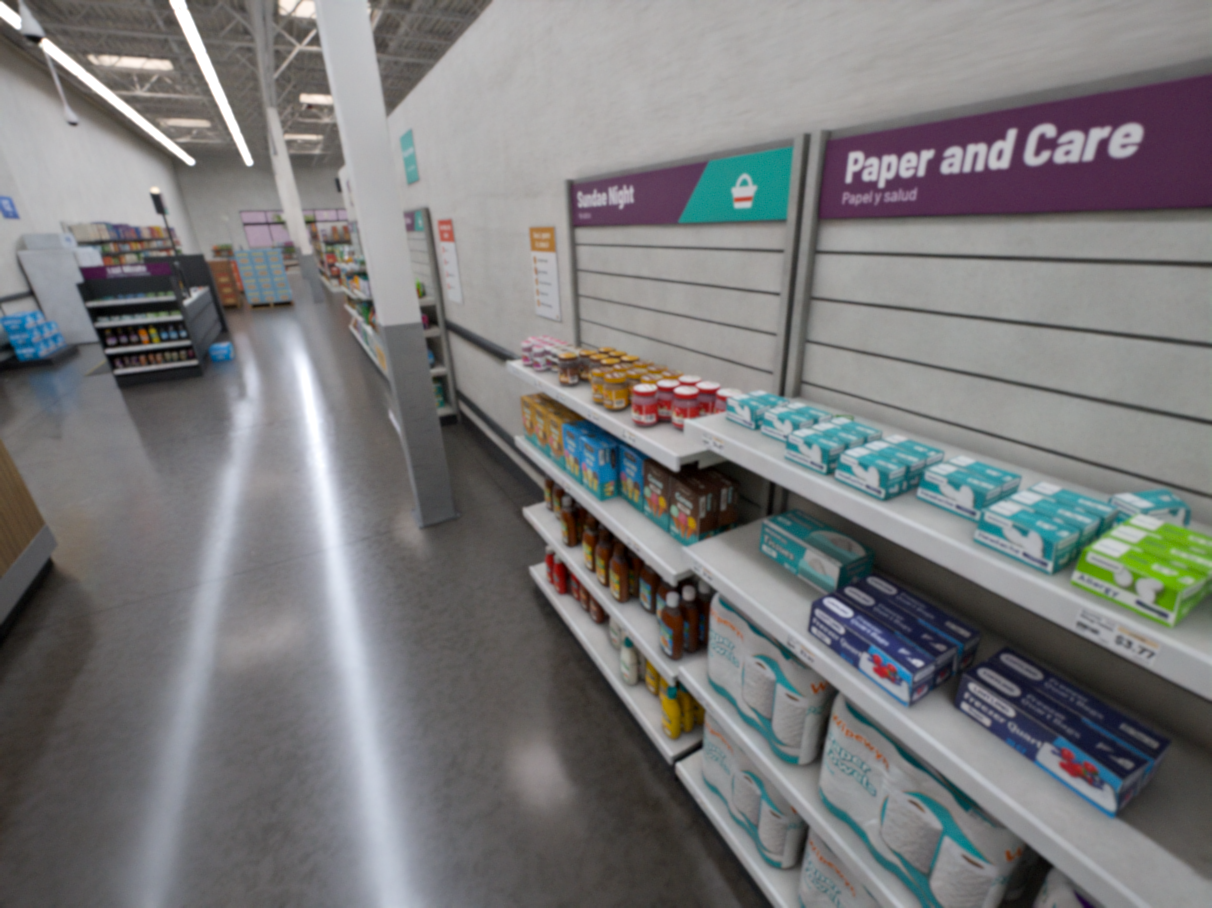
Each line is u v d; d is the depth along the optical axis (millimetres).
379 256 2703
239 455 4470
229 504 3658
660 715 1828
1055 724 767
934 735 841
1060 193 799
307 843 1605
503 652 2295
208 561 3023
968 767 787
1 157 9341
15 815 1716
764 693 1244
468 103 2994
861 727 1002
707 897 1440
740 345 1479
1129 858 674
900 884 1003
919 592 1157
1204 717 797
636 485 1696
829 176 1120
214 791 1767
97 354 8714
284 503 3642
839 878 1157
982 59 885
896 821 967
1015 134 830
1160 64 716
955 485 786
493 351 3543
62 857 1594
